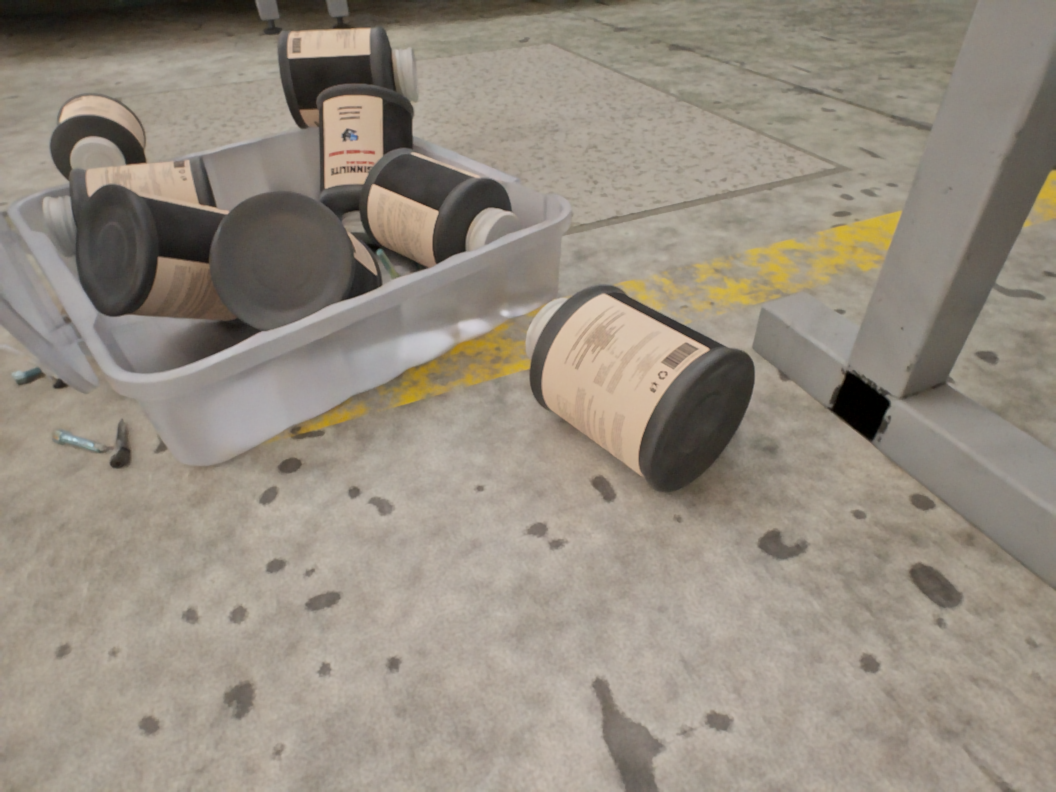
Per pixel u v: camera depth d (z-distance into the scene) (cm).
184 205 45.9
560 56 123.0
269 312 40.6
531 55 124.4
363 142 56.7
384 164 53.9
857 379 39.4
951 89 29.6
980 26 27.8
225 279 40.2
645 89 103.3
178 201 46.1
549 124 91.1
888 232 61.9
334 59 61.6
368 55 61.7
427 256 52.5
